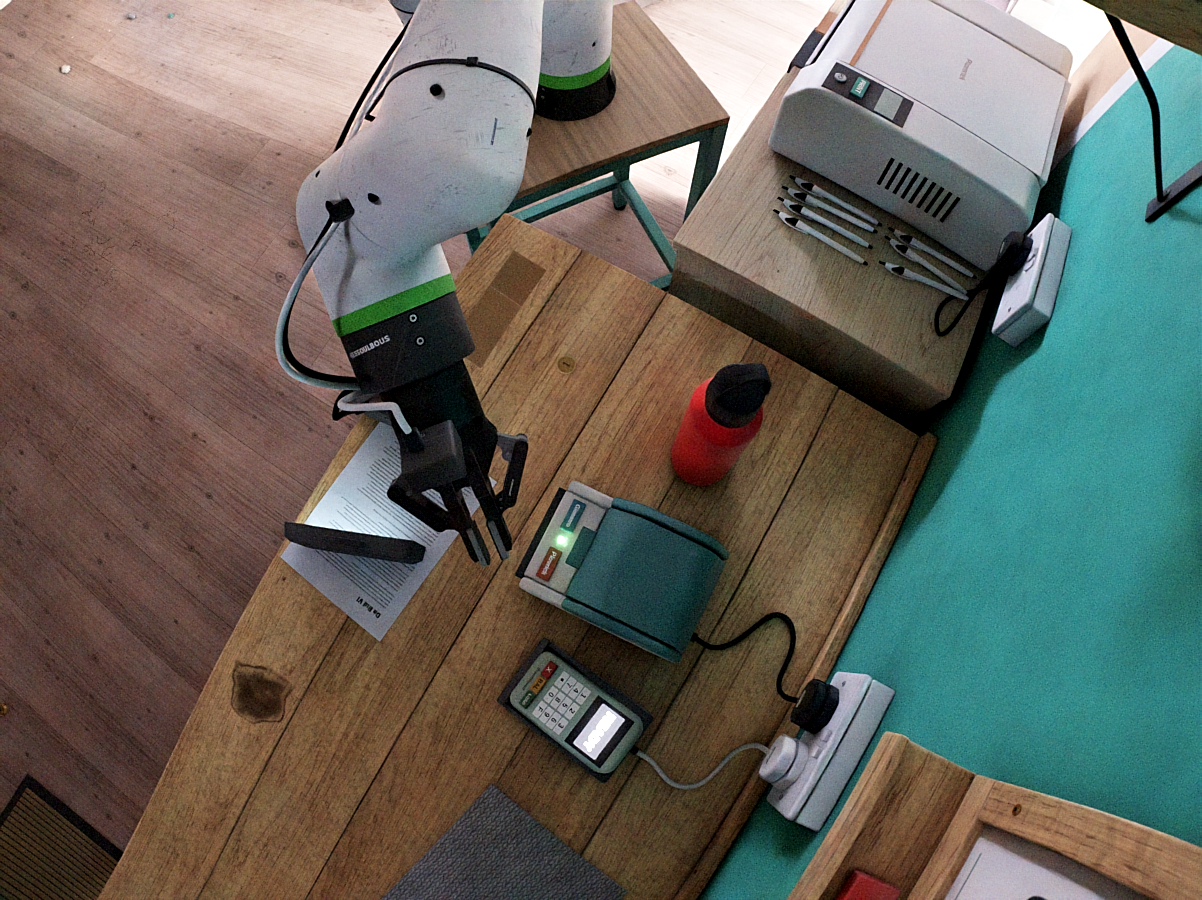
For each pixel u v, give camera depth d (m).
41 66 1.957
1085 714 0.320
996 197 0.746
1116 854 0.224
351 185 0.437
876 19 0.803
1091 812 0.250
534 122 1.046
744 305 0.947
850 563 0.853
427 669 0.817
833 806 0.571
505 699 0.789
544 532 0.818
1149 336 0.429
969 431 0.765
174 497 1.601
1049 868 0.263
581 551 0.766
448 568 0.845
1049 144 0.767
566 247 0.944
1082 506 0.437
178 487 1.607
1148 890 0.204
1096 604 0.364
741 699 0.815
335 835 0.765
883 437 0.890
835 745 0.583
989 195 0.750
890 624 0.705
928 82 0.778
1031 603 0.447
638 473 0.875
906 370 0.850
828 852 0.352
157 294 1.732
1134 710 0.282
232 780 0.775
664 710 0.811
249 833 0.759
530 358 0.906
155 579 1.553
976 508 0.638
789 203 0.890
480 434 0.591
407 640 0.824
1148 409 0.396
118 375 1.675
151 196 1.812
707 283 0.947
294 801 0.773
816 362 0.977
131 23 2.004
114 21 2.008
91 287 1.740
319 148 1.840
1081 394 0.513
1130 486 0.383
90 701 1.472
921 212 0.853
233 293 1.730
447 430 0.519
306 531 0.790
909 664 0.603
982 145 0.754
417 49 0.400
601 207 1.793
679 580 0.729
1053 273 0.663
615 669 0.821
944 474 0.782
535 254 0.941
